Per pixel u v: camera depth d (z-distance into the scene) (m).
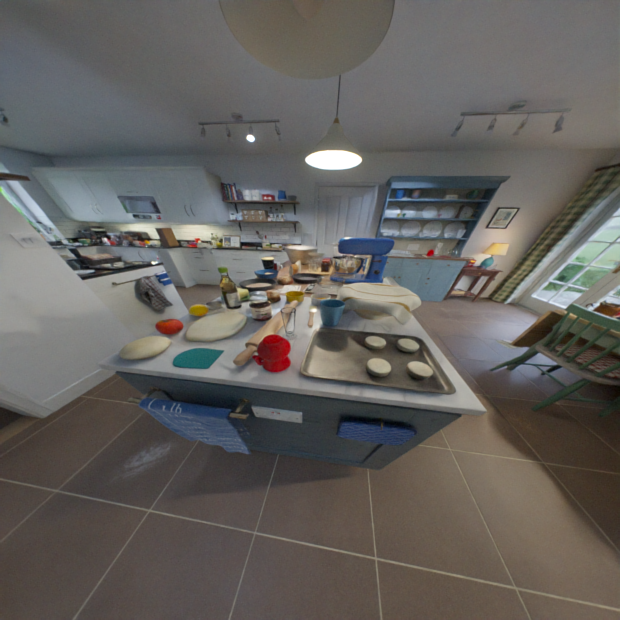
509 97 1.268
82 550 0.640
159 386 0.490
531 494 0.808
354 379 0.420
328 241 2.954
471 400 0.378
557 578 0.612
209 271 3.292
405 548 0.662
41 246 0.973
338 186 2.455
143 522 0.703
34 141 2.182
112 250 3.006
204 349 0.507
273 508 0.747
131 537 0.669
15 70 1.154
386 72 1.094
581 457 0.947
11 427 1.011
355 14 0.352
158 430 1.018
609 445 1.005
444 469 0.885
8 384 0.937
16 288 0.920
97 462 0.875
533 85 1.160
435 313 2.567
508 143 1.916
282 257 2.929
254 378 0.418
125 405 1.153
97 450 0.921
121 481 0.813
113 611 0.541
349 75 1.123
